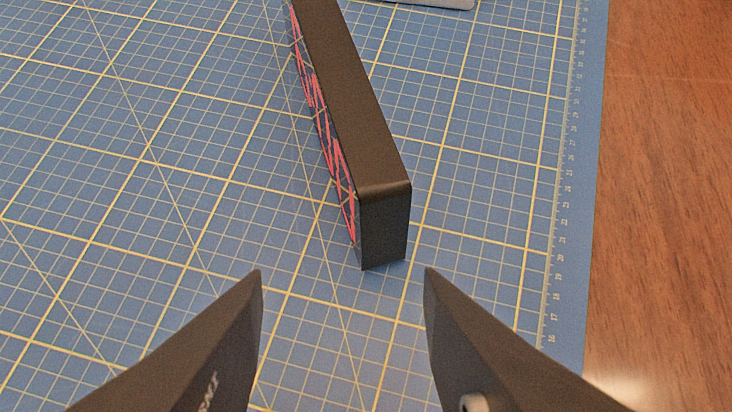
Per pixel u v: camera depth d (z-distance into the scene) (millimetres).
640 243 265
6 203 276
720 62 329
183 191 279
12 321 244
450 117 304
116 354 236
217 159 290
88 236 266
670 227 270
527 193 278
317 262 258
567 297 248
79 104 310
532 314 244
